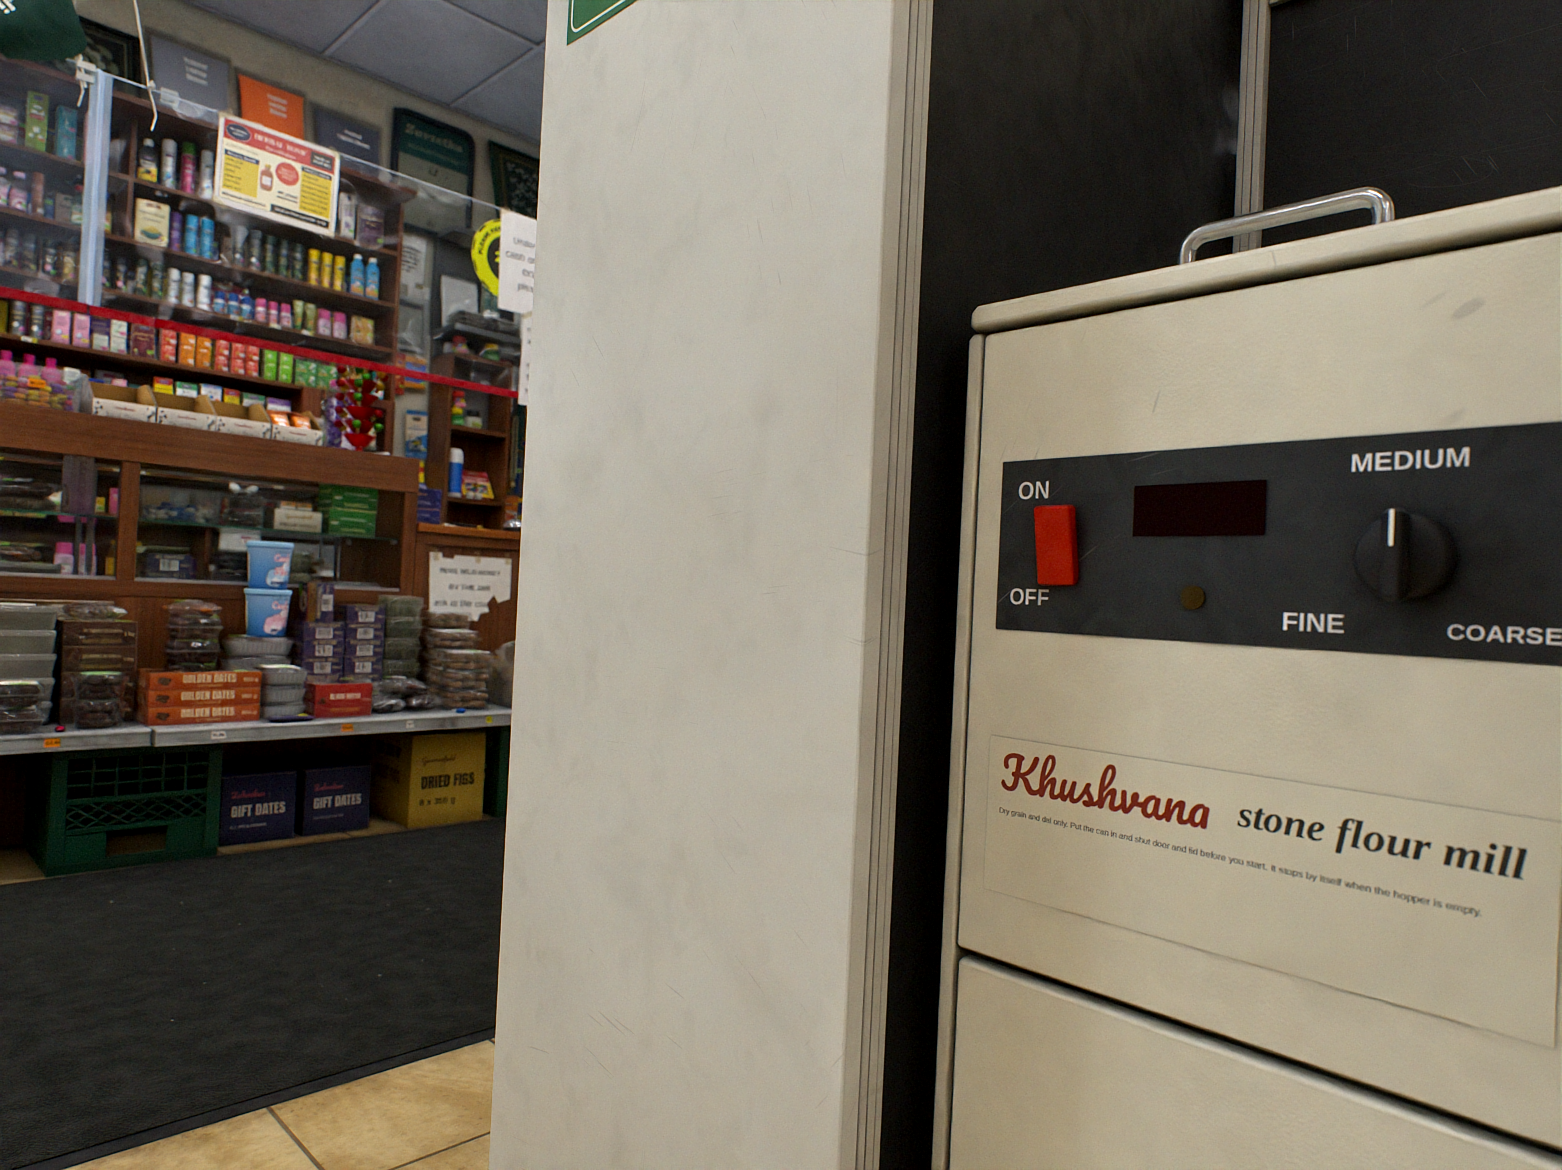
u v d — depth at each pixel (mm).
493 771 2906
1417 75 926
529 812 905
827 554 659
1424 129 920
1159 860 572
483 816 2894
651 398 802
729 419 734
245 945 1789
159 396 2758
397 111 4779
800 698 671
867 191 648
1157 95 935
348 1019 1509
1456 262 482
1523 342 462
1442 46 912
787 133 703
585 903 837
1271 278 545
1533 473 457
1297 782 522
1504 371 467
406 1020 1515
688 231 777
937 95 696
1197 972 555
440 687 2995
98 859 2205
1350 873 503
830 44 677
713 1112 715
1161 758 574
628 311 829
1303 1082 514
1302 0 1000
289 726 2401
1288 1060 539
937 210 700
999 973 644
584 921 837
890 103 639
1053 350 635
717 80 760
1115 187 882
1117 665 596
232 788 2456
